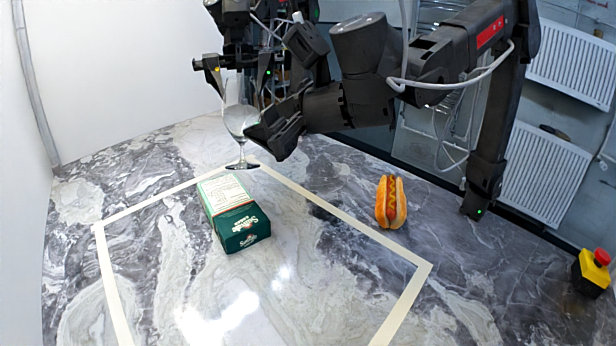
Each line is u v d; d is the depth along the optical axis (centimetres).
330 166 66.0
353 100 25.3
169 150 72.2
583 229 117.6
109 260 35.9
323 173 63.0
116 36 63.4
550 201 127.3
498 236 43.5
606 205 100.0
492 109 37.0
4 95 29.2
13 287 19.2
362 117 26.1
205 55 37.3
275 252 41.2
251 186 57.2
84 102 63.1
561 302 27.9
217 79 38.0
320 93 27.9
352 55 21.8
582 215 117.0
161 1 69.7
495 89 35.2
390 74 22.3
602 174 99.5
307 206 51.8
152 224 44.7
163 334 27.3
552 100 117.9
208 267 37.6
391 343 27.9
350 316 31.6
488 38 25.3
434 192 57.0
